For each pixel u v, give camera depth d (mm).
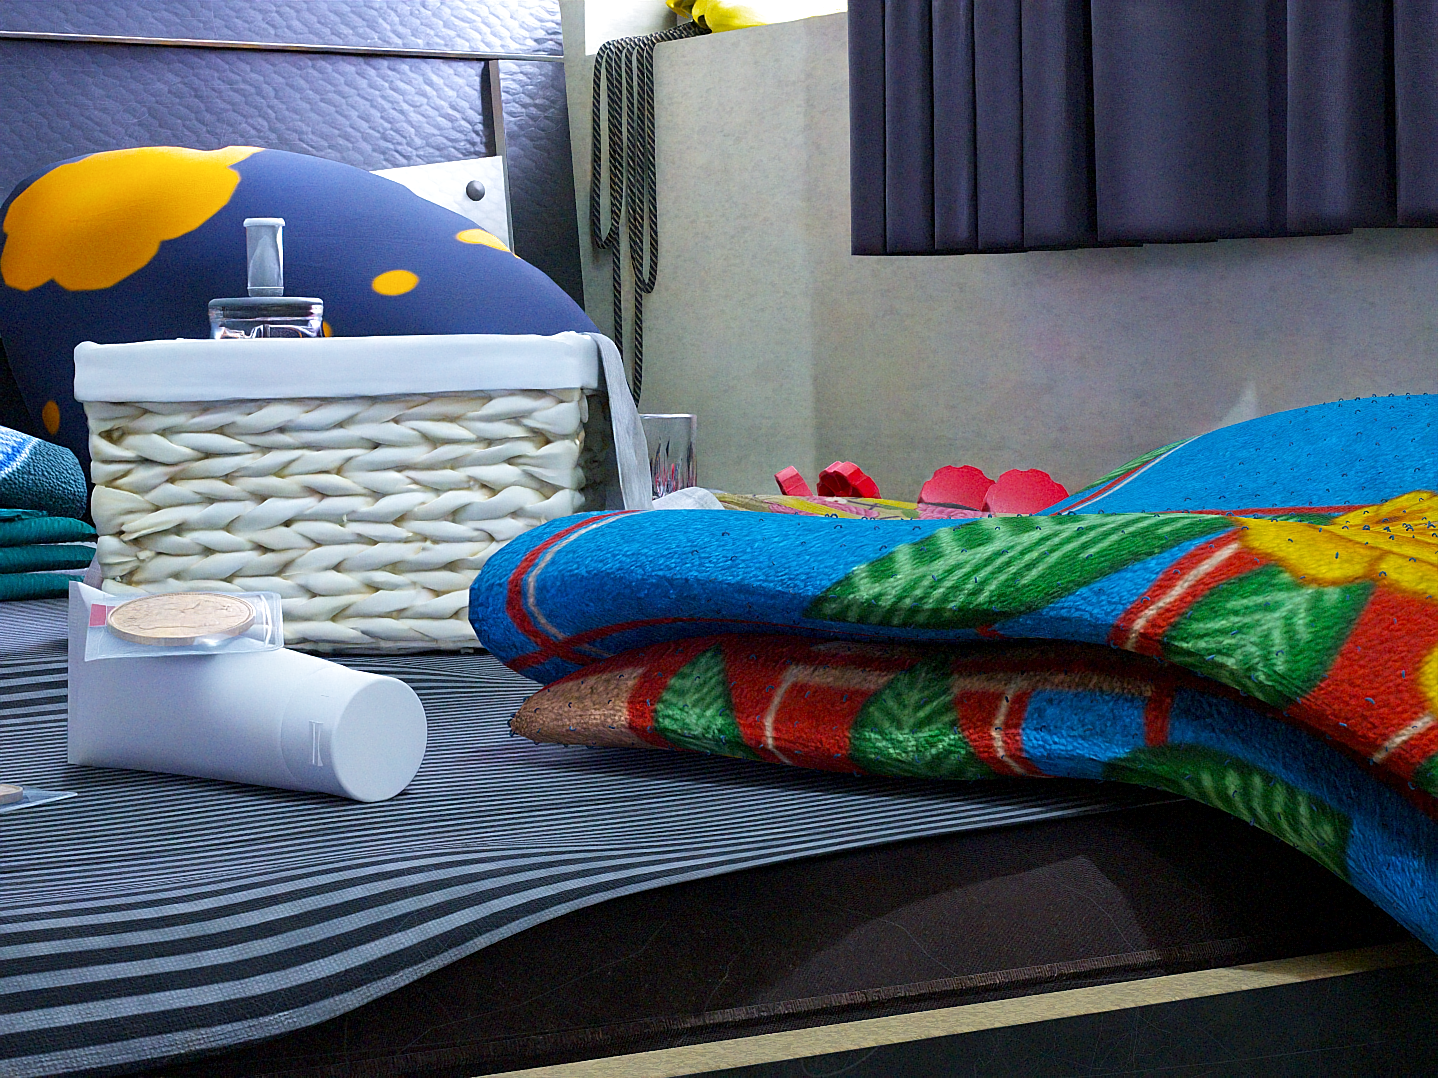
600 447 1593
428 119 2946
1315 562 942
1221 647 917
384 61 2928
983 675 998
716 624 1075
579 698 1064
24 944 763
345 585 1489
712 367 2914
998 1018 867
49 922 772
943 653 1029
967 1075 854
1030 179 2278
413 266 2593
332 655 1508
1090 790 996
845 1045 835
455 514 1490
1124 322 2439
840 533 1027
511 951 843
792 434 2812
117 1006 759
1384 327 2213
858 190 2452
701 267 2923
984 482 2296
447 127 2956
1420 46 1966
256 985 777
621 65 3013
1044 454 2525
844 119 2730
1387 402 1320
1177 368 2391
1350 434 1287
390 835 923
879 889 910
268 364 1481
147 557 1499
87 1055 748
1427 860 908
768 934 882
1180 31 2203
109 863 878
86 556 1927
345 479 1490
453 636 1487
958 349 2611
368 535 1489
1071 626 945
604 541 1057
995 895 926
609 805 980
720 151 2890
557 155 2994
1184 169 2206
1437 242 2169
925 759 977
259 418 1486
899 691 1006
